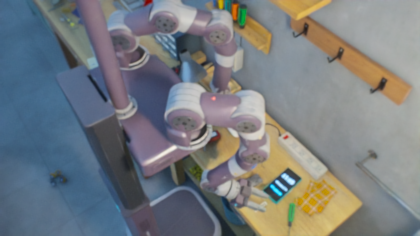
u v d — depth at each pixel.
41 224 2.224
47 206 2.296
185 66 1.624
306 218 1.368
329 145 1.403
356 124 1.219
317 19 1.129
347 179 1.417
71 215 2.260
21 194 2.346
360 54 1.040
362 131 1.212
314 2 1.016
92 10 0.790
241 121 0.909
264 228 1.344
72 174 2.436
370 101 1.117
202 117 0.919
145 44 1.953
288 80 1.413
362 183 1.351
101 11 0.813
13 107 2.790
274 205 1.400
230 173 1.164
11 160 2.502
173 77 1.167
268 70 1.493
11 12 3.517
